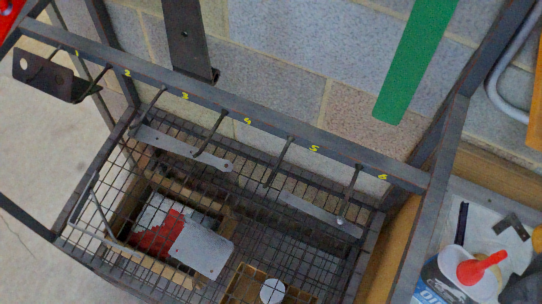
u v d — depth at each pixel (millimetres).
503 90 657
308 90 887
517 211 840
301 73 851
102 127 1924
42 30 706
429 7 283
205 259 1071
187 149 1192
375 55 724
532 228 824
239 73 940
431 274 662
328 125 963
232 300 1338
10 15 443
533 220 832
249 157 1202
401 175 607
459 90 661
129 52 1059
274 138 1117
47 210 1758
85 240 1711
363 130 922
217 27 839
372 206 1139
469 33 599
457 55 644
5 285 1620
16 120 1933
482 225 827
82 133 1910
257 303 1336
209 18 826
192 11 397
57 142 1889
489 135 758
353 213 1298
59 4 1003
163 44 968
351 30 700
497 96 655
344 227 1108
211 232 1057
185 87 659
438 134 775
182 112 1216
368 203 1146
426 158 853
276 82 911
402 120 837
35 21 714
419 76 336
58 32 703
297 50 799
